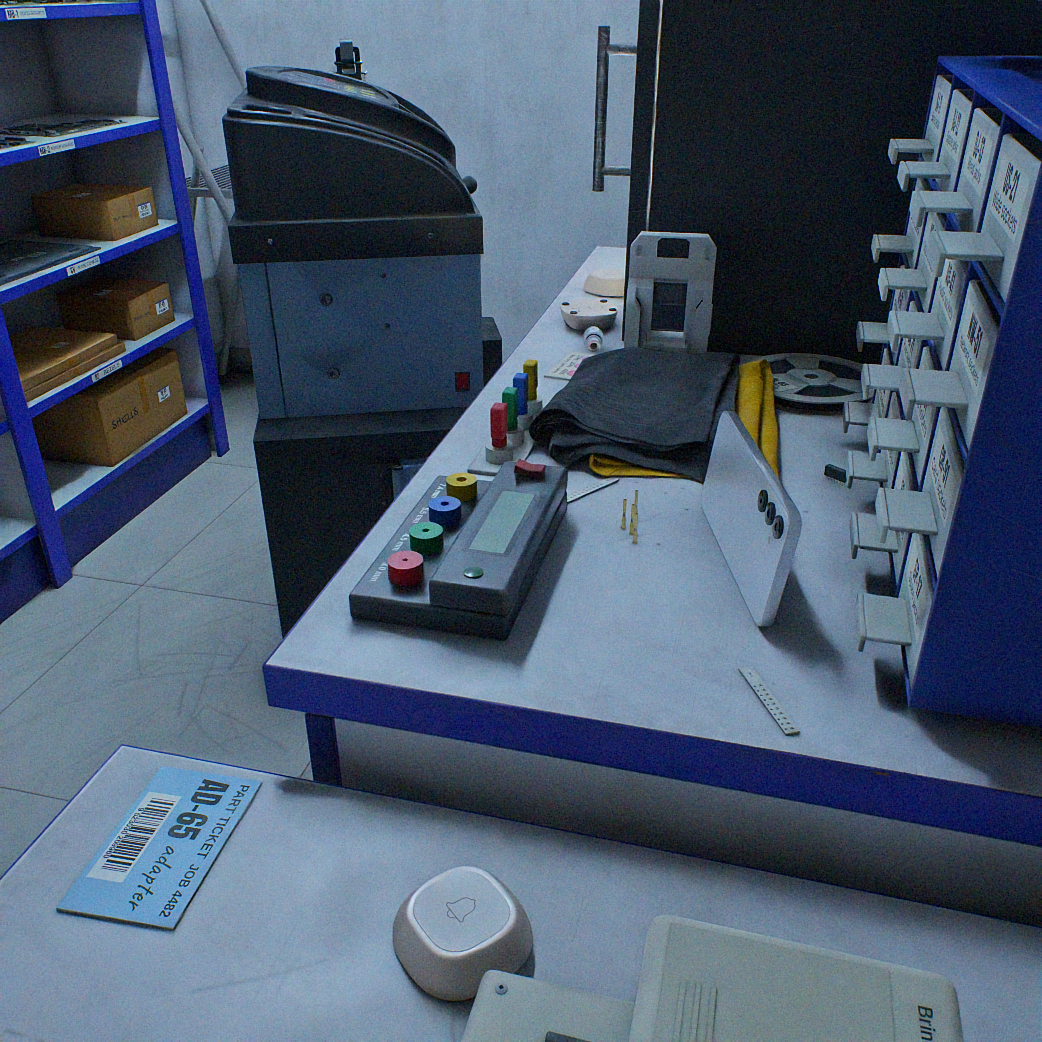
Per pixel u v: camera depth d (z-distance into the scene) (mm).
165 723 1786
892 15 846
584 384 871
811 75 882
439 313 1686
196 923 481
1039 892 496
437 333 1702
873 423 609
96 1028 435
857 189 916
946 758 494
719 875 505
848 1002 327
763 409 854
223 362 3226
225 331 3170
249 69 1684
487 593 565
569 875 505
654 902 490
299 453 1665
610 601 617
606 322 1079
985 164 493
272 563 1759
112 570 2244
